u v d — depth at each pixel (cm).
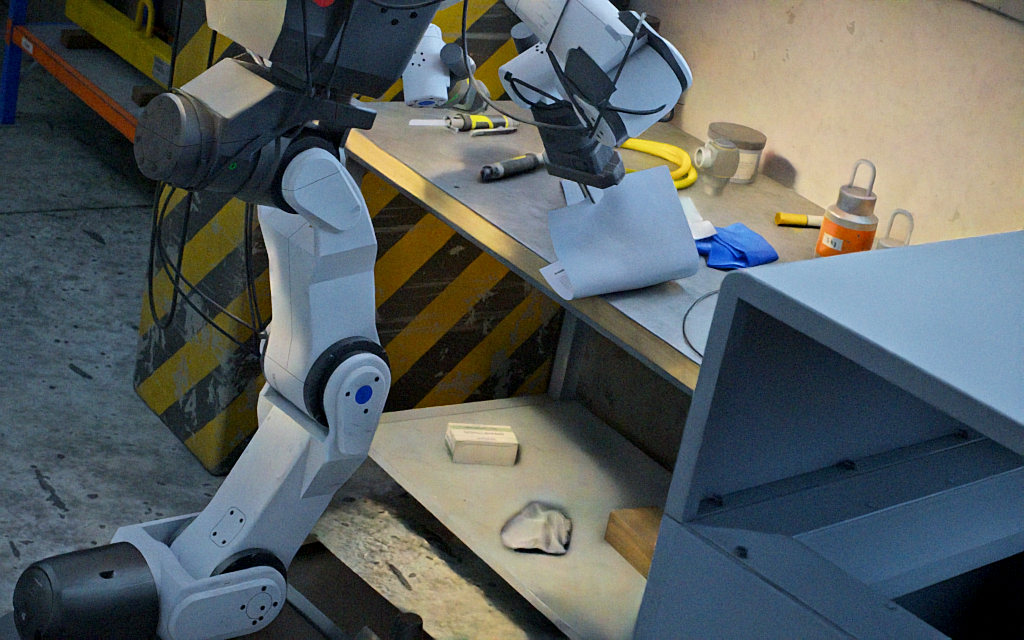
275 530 274.5
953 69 307.2
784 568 146.2
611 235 268.7
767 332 149.8
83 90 475.0
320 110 244.9
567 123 249.8
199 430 364.2
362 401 268.2
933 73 310.8
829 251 297.6
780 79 339.7
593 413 392.9
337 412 266.9
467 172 306.5
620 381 384.8
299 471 272.6
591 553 328.2
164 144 236.0
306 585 297.1
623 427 385.4
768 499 156.8
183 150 234.2
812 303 137.9
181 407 369.7
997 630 184.1
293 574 299.3
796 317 138.1
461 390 389.8
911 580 158.6
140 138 239.7
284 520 274.8
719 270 287.6
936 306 143.1
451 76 291.1
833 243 296.8
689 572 149.9
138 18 483.3
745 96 347.5
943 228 312.6
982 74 302.5
